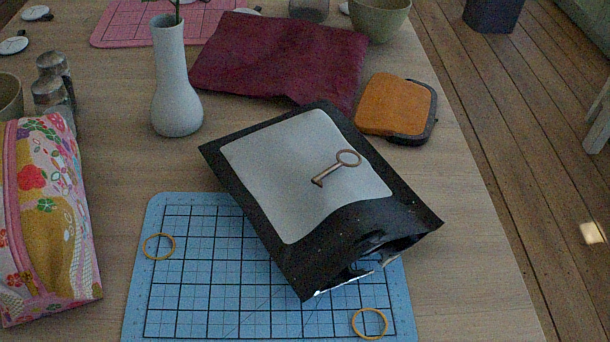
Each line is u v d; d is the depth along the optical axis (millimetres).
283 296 387
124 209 427
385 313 389
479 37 2505
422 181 510
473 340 383
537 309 1311
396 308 394
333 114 502
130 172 461
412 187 501
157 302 365
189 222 425
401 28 765
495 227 477
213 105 553
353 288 402
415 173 517
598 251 1504
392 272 419
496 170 1719
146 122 517
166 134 498
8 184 310
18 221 298
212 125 527
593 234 1558
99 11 694
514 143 1855
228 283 388
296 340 361
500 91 2124
